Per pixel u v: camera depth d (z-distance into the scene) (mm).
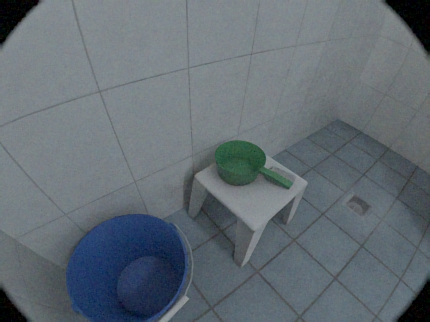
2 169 354
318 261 750
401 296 640
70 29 290
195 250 770
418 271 700
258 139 903
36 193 435
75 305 412
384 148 1225
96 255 574
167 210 830
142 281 682
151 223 599
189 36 421
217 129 685
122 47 359
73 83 348
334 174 1058
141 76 419
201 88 534
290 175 636
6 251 397
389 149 1221
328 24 666
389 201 945
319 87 935
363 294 661
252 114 751
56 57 305
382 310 615
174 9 365
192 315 621
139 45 375
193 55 458
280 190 632
